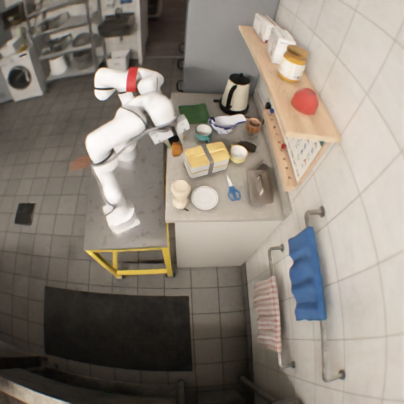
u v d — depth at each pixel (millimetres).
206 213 1073
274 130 1106
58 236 1842
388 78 399
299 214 969
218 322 1658
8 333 1333
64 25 1969
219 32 1093
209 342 1579
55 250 1781
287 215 1070
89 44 2335
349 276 607
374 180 517
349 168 628
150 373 1417
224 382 1424
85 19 2019
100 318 1575
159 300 1699
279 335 917
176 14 4379
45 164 2172
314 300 653
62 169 2160
